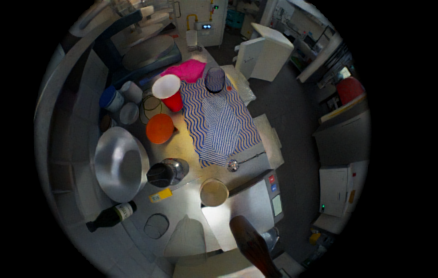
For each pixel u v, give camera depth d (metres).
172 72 0.433
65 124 0.130
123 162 0.349
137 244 0.213
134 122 0.397
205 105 0.396
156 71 0.466
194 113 0.405
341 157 0.524
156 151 0.371
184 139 0.382
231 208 0.269
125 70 0.396
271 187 0.289
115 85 0.389
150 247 0.253
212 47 1.675
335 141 0.669
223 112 0.395
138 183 0.319
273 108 1.400
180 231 0.294
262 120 0.641
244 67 1.045
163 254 0.246
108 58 0.288
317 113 1.442
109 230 0.157
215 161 0.362
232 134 0.376
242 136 0.385
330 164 0.779
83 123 0.235
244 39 1.842
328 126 0.837
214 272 0.177
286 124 1.342
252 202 0.271
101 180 0.231
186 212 0.318
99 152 0.258
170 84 0.328
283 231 0.887
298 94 1.522
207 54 0.499
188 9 0.743
